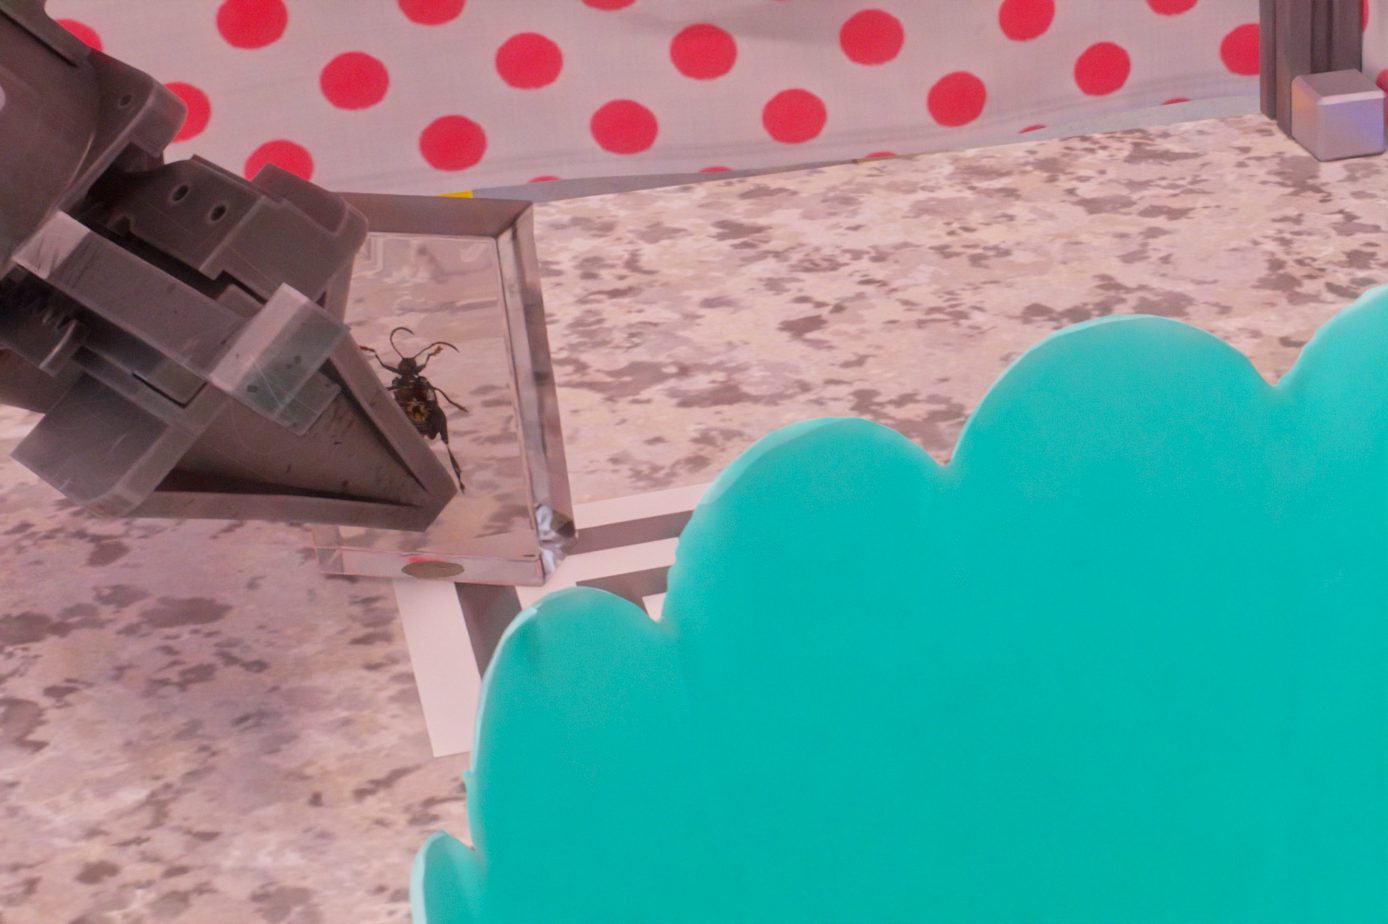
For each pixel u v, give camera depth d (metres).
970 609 0.311
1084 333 0.310
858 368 0.583
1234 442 0.322
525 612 0.252
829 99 0.687
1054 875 0.331
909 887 0.316
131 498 0.412
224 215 0.413
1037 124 0.711
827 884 0.305
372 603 0.496
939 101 0.694
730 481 0.281
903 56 0.686
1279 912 0.347
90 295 0.405
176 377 0.410
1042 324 0.601
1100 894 0.335
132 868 0.424
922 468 0.302
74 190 0.416
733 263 0.635
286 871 0.422
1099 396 0.313
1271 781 0.340
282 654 0.481
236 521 0.526
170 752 0.453
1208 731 0.335
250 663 0.478
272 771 0.448
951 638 0.311
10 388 0.472
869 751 0.306
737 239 0.648
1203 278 0.622
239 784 0.444
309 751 0.453
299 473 0.466
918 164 0.690
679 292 0.621
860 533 0.298
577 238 0.651
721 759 0.286
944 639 0.310
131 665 0.478
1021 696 0.320
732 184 0.680
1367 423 0.326
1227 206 0.661
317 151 0.662
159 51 0.634
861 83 0.686
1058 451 0.313
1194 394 0.319
